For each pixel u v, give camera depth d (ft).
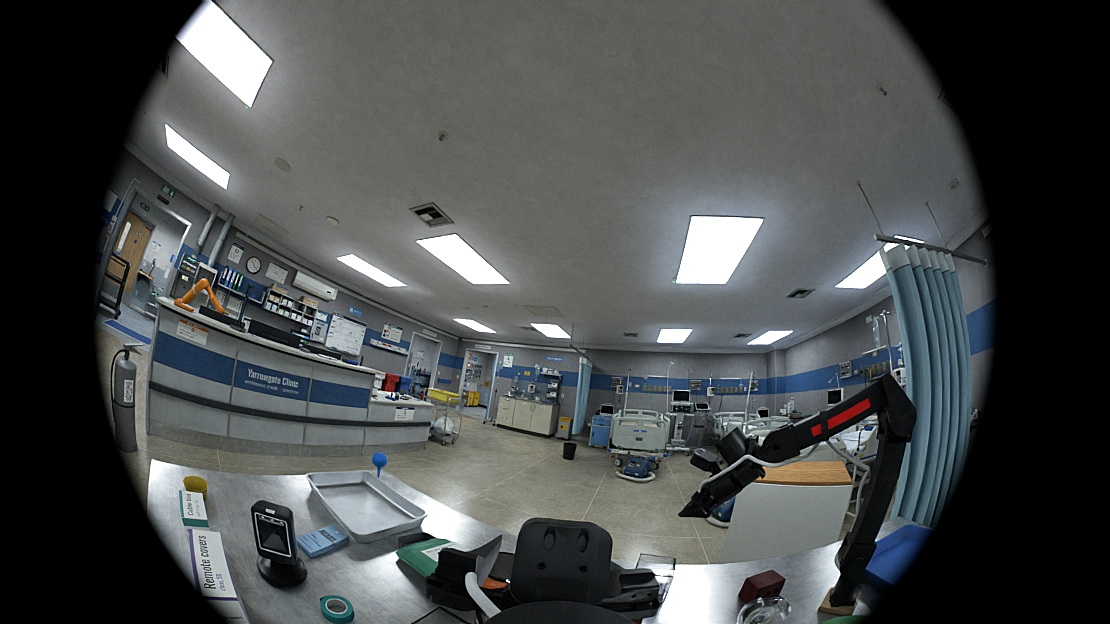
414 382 26.506
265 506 0.524
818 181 3.240
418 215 7.173
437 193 6.180
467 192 6.079
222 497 0.514
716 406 17.480
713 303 10.360
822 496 2.125
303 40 1.733
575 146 4.413
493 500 7.161
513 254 9.000
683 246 6.877
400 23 2.072
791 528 2.283
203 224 5.536
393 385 17.931
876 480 0.404
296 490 1.189
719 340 16.375
